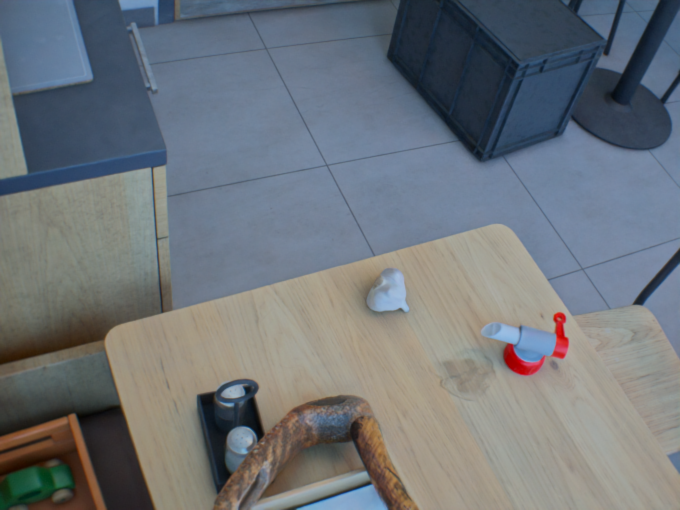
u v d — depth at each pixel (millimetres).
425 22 2492
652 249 2385
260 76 2521
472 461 973
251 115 2385
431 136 2507
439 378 1048
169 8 2560
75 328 1142
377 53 2748
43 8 1075
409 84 2667
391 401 1007
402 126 2508
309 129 2401
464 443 989
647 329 1563
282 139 2344
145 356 967
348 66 2660
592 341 1510
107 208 980
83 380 1115
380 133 2462
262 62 2573
